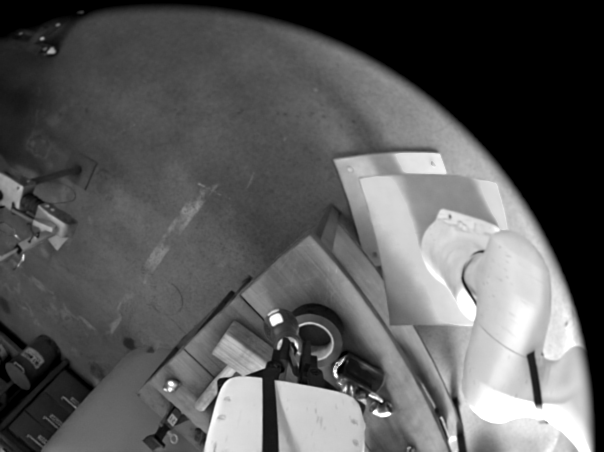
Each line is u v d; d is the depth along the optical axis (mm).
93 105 857
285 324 284
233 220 1116
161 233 1320
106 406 1633
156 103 789
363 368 525
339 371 549
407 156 521
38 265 1851
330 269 442
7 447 2135
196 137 874
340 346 495
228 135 818
